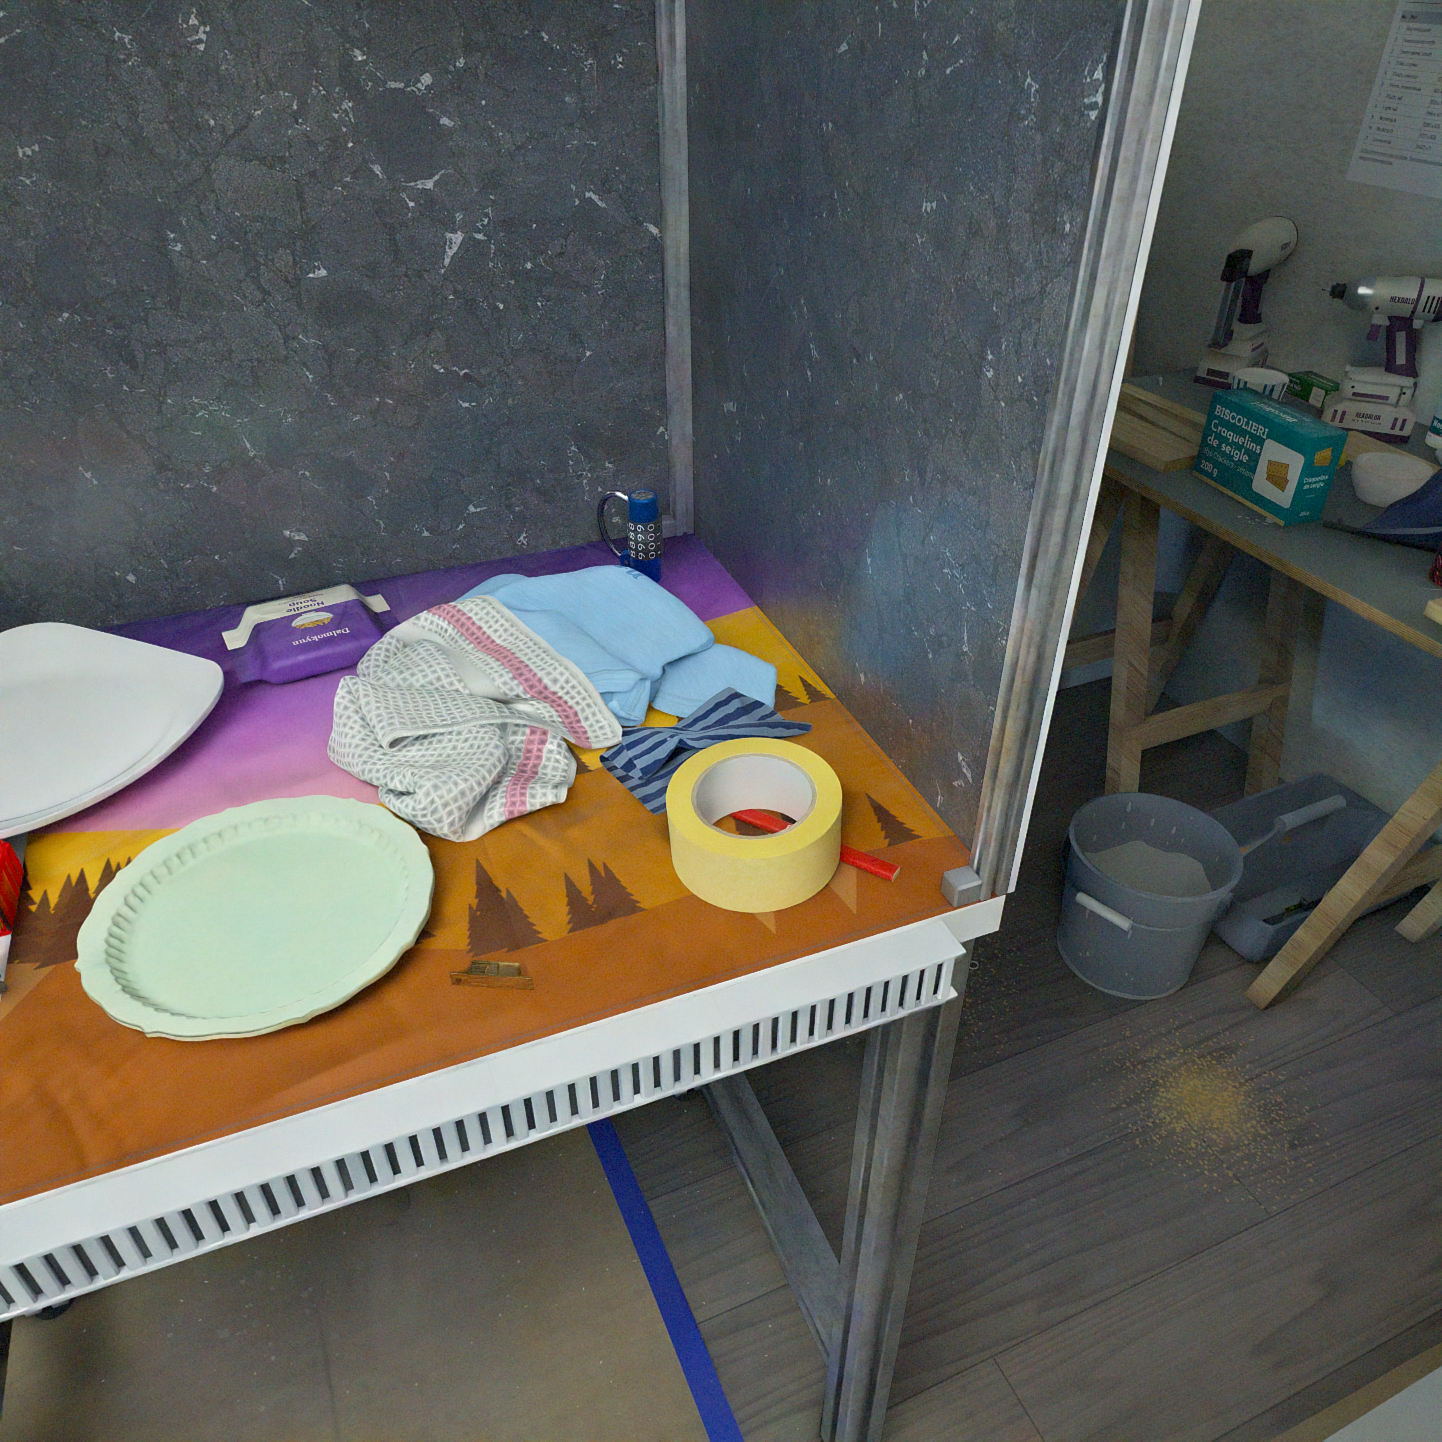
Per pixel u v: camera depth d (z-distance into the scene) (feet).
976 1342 4.473
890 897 2.371
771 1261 4.746
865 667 2.785
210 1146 1.898
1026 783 2.199
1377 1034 5.730
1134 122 1.509
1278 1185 5.037
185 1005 2.094
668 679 2.990
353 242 2.993
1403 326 5.501
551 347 3.348
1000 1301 4.608
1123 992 5.883
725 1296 4.624
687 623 3.096
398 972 2.199
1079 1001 5.906
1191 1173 5.085
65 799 2.569
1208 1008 5.868
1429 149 5.621
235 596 3.397
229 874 2.387
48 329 2.839
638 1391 4.320
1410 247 5.831
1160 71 1.486
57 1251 1.760
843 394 2.577
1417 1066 5.568
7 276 2.746
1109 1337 4.489
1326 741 7.061
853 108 2.266
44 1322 4.533
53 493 3.051
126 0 2.549
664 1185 5.034
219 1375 4.367
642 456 3.655
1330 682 6.929
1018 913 6.438
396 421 3.294
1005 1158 5.147
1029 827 7.059
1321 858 6.633
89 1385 4.336
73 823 2.567
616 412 3.538
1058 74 1.698
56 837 2.527
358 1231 4.853
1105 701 8.223
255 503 3.269
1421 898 6.540
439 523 3.517
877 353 2.391
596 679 2.879
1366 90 5.851
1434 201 5.663
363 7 2.722
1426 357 5.889
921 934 2.297
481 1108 1.956
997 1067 5.561
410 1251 4.779
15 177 2.647
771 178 2.680
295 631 3.067
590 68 2.981
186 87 2.677
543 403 3.433
